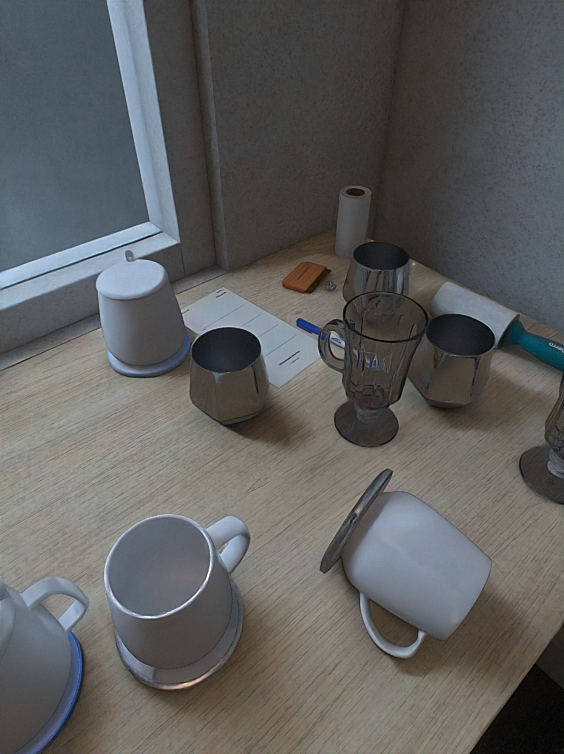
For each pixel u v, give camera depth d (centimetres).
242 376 48.2
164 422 54.7
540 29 60.8
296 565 42.8
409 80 76.9
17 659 29.3
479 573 34.7
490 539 44.5
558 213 68.9
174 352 60.1
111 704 35.4
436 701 35.4
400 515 36.3
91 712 35.0
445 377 50.9
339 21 66.2
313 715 34.9
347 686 36.1
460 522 45.7
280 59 63.5
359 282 62.8
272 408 56.2
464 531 45.0
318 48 66.3
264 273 76.8
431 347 50.6
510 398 57.1
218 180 67.7
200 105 63.0
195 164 66.9
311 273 75.3
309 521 45.8
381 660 37.4
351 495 47.8
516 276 78.1
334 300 71.5
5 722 29.4
